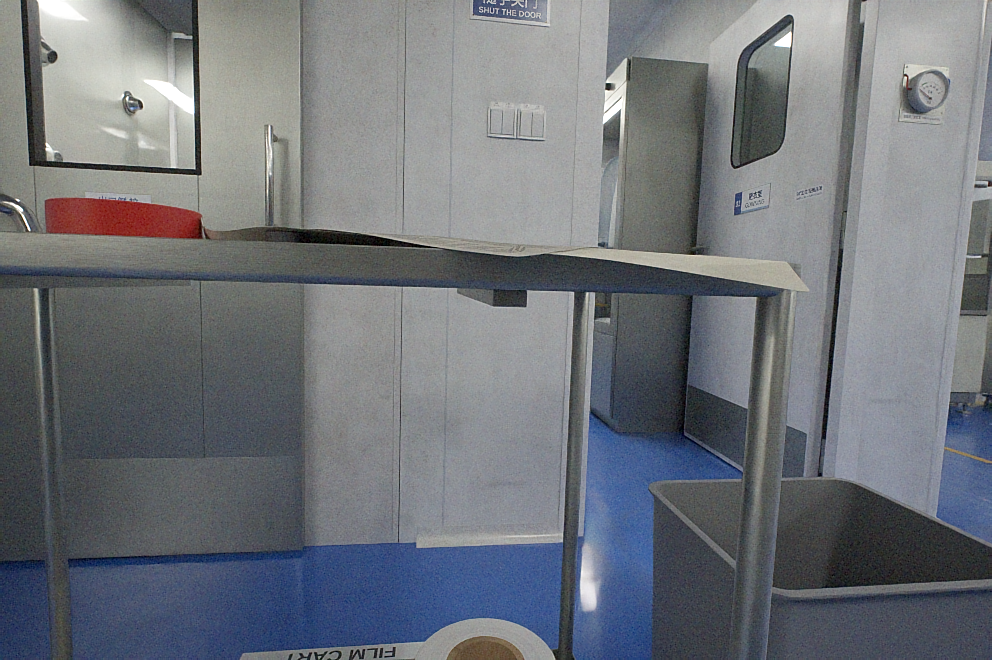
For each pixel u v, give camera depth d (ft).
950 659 1.805
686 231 9.278
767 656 1.729
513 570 4.799
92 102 6.423
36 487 4.589
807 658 1.722
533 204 5.089
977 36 5.559
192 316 4.629
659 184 9.126
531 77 4.967
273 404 4.799
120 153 7.024
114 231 1.171
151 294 4.565
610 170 10.897
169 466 4.724
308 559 4.878
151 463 4.701
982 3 5.529
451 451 5.220
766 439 1.156
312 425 5.008
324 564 4.801
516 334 5.193
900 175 5.596
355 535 5.171
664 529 2.401
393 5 4.737
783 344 1.133
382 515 5.188
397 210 4.919
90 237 0.928
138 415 4.649
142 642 3.712
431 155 4.912
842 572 2.704
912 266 5.724
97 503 4.671
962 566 2.125
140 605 4.125
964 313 11.533
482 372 5.184
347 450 5.077
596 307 13.203
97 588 4.330
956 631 1.792
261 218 4.627
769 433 1.154
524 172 5.046
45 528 2.357
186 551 4.819
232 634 3.824
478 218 5.030
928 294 5.786
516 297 1.136
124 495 4.696
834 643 1.729
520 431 5.298
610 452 8.335
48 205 1.176
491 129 4.940
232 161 4.549
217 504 4.815
